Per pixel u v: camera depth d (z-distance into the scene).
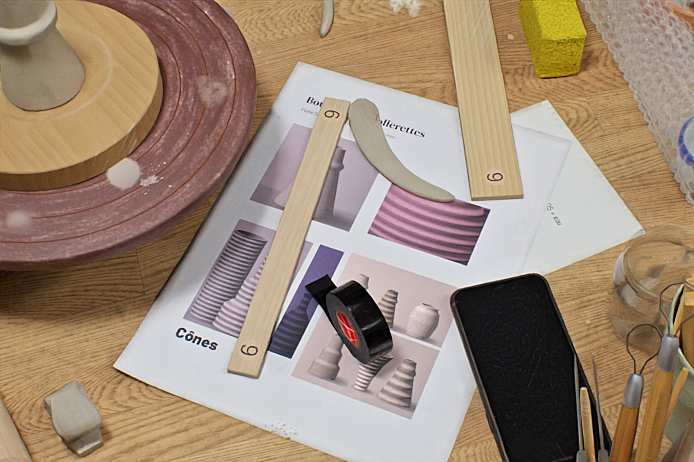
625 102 0.938
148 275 0.853
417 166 0.905
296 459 0.766
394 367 0.803
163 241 0.870
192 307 0.835
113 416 0.787
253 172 0.906
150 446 0.774
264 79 0.963
